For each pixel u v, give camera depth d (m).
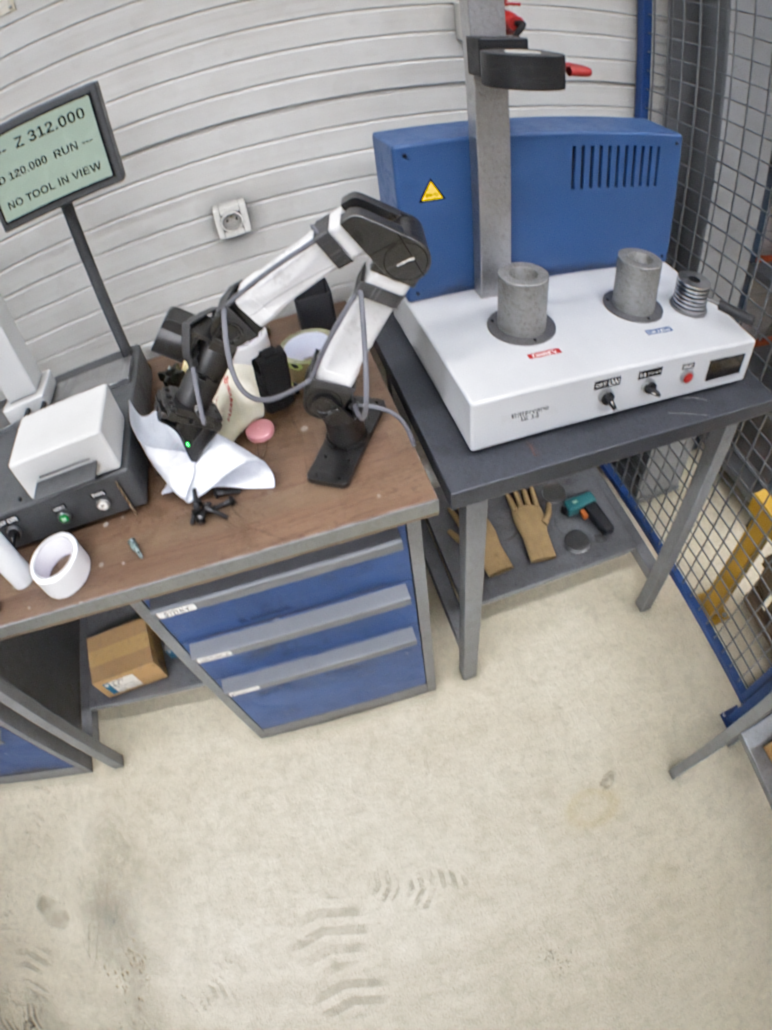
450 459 0.902
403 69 0.866
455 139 0.774
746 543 1.311
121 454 0.846
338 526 0.843
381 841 1.305
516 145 0.800
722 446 1.068
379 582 1.057
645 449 0.919
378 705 1.535
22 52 0.594
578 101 0.980
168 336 0.733
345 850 1.295
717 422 0.926
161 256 1.035
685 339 0.882
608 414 0.934
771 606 1.436
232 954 1.109
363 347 0.689
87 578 0.827
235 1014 0.991
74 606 0.796
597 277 1.025
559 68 0.544
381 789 1.397
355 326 0.749
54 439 0.766
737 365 0.909
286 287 0.693
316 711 1.451
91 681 1.441
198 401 0.763
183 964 1.083
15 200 0.661
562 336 0.904
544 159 0.829
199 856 1.293
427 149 0.777
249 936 1.145
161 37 0.685
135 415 0.932
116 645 1.399
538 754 1.410
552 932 1.092
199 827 1.349
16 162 0.615
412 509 0.855
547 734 1.442
